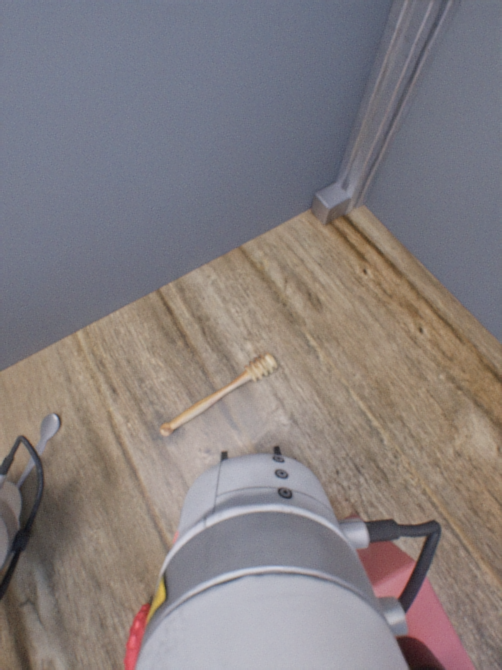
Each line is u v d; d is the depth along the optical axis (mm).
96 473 318
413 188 361
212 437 330
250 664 56
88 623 273
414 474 315
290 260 414
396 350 365
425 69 279
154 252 337
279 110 273
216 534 88
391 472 316
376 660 61
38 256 260
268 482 125
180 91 213
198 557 84
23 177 204
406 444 326
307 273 406
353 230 432
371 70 291
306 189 399
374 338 371
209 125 247
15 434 334
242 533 86
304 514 96
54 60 165
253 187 338
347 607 70
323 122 315
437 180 330
